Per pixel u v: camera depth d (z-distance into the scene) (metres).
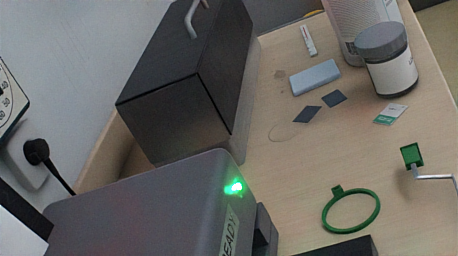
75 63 0.994
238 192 0.587
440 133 0.687
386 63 0.768
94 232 0.573
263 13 1.554
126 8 1.263
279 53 1.112
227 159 0.592
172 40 0.928
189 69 0.782
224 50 0.904
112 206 0.601
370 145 0.735
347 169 0.716
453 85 2.330
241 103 0.912
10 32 0.842
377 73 0.784
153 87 0.788
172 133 0.820
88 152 0.947
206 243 0.484
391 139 0.724
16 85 0.749
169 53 0.879
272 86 1.007
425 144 0.683
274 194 0.744
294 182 0.746
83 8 1.080
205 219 0.508
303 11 1.537
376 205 0.629
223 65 0.874
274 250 0.633
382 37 0.769
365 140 0.749
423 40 0.897
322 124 0.831
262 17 1.561
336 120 0.822
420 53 0.868
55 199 0.824
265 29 1.580
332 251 0.568
